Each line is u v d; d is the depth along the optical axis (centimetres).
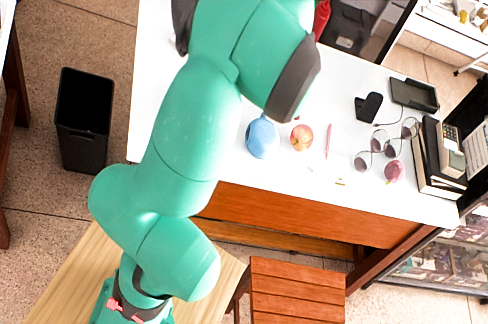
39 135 188.1
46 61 199.9
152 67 131.3
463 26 274.1
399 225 168.5
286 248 205.3
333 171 148.3
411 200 159.7
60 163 188.2
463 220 188.6
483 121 163.2
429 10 263.6
